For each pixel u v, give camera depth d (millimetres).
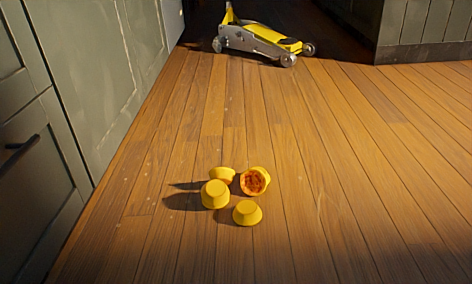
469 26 1526
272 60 1773
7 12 497
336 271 653
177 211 822
